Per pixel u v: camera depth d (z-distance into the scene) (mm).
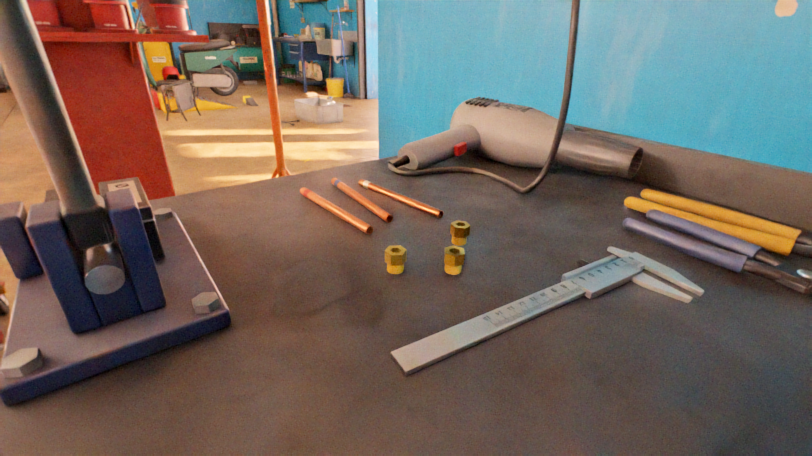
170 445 167
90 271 188
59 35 1169
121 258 229
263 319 240
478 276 290
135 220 203
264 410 183
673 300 269
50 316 219
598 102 529
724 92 421
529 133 480
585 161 448
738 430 180
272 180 461
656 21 453
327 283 276
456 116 553
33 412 179
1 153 3378
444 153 509
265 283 274
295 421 178
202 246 318
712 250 309
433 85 774
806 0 358
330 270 291
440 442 171
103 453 163
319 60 7082
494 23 627
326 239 334
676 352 225
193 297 238
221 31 8055
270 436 171
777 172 384
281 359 212
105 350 198
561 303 259
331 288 271
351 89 6958
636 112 494
